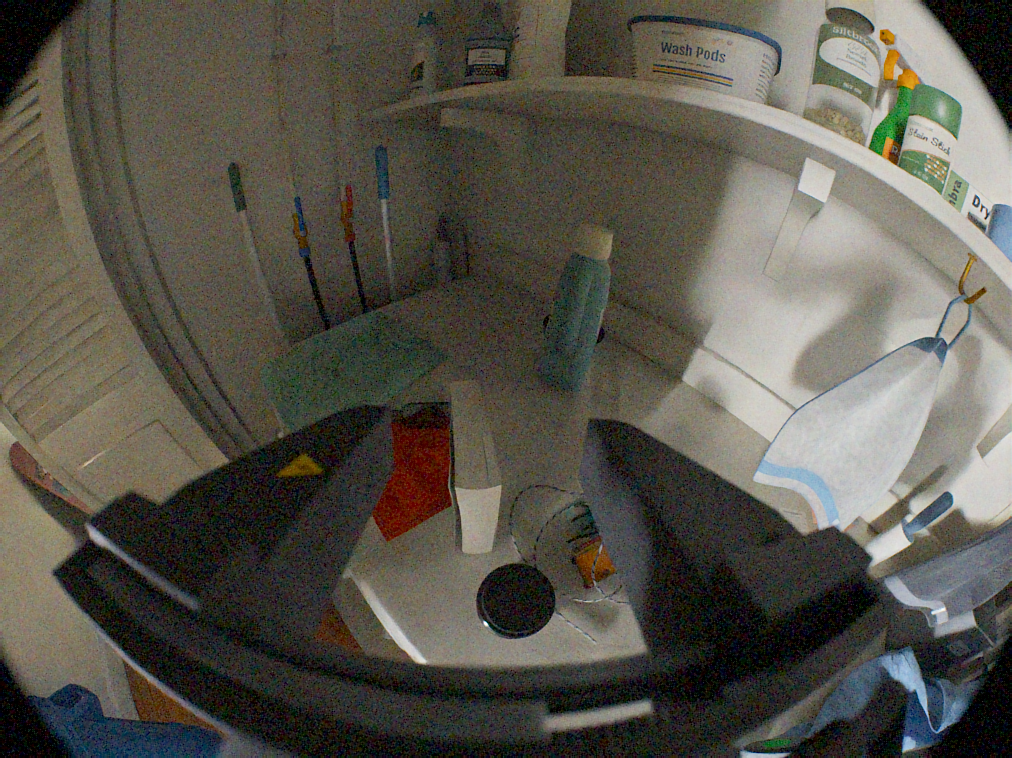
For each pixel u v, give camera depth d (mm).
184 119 279
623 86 200
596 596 301
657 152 426
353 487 70
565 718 197
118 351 306
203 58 216
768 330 425
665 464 74
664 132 381
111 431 335
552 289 758
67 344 208
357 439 77
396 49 481
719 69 164
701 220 436
